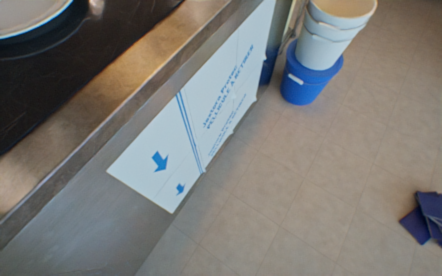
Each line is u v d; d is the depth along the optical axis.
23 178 0.290
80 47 0.391
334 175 1.220
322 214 1.129
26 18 0.417
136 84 0.360
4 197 0.279
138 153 0.451
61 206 0.340
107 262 0.592
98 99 0.347
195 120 0.620
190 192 0.981
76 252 0.439
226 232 1.091
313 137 1.325
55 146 0.311
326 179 1.210
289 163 1.252
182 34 0.413
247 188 1.189
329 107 1.421
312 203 1.153
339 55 1.097
